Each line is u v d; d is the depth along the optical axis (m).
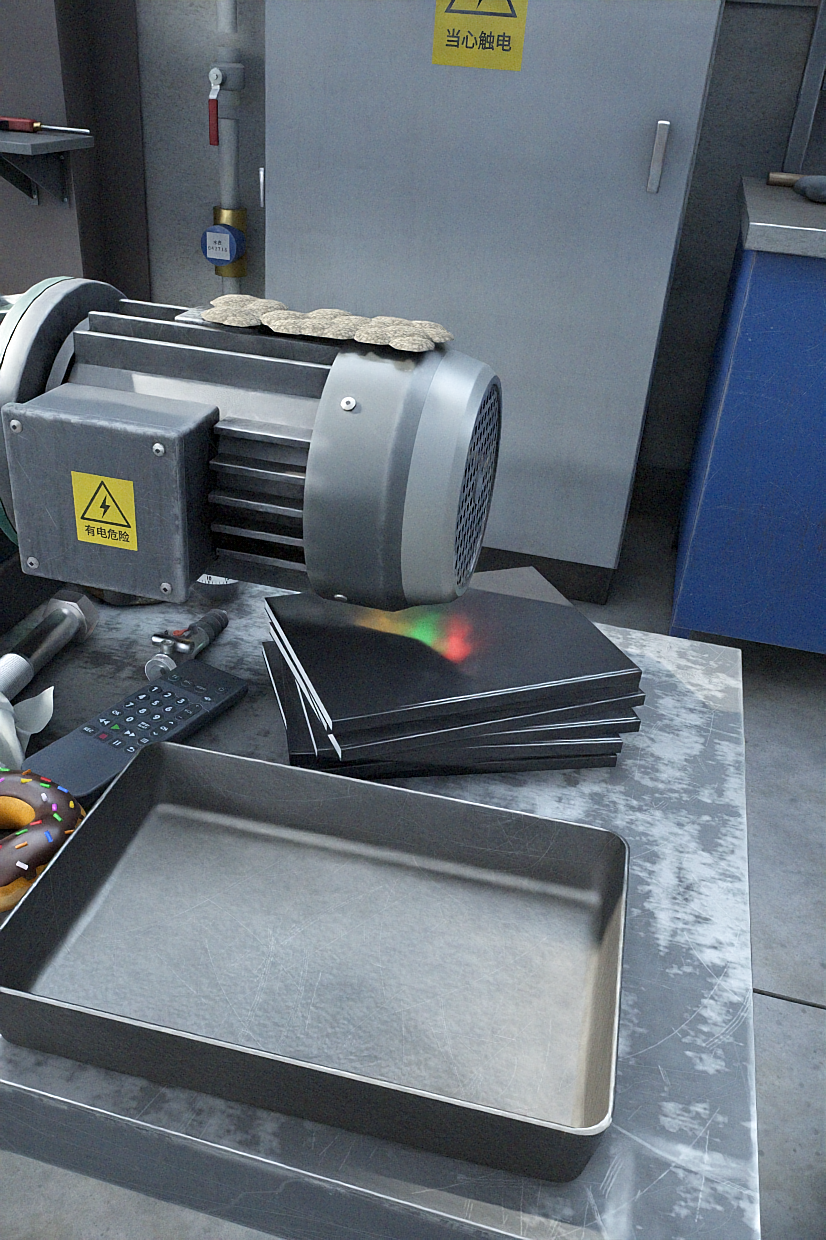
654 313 1.936
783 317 1.660
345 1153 0.468
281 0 1.852
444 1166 0.465
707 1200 0.460
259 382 0.652
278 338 0.658
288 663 0.754
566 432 2.086
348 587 0.667
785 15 2.180
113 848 0.607
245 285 2.761
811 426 1.727
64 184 2.378
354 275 2.049
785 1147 1.170
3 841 0.570
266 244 2.065
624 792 0.710
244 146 2.593
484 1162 0.460
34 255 2.498
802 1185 1.132
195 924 0.576
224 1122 0.477
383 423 0.614
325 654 0.718
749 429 1.755
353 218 1.998
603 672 0.722
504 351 2.042
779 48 2.210
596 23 1.744
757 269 1.637
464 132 1.876
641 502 2.749
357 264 2.037
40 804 0.606
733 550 1.861
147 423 0.605
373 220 1.990
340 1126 0.471
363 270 2.039
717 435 1.774
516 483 2.164
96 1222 1.046
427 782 0.705
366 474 0.615
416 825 0.624
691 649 0.888
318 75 1.894
